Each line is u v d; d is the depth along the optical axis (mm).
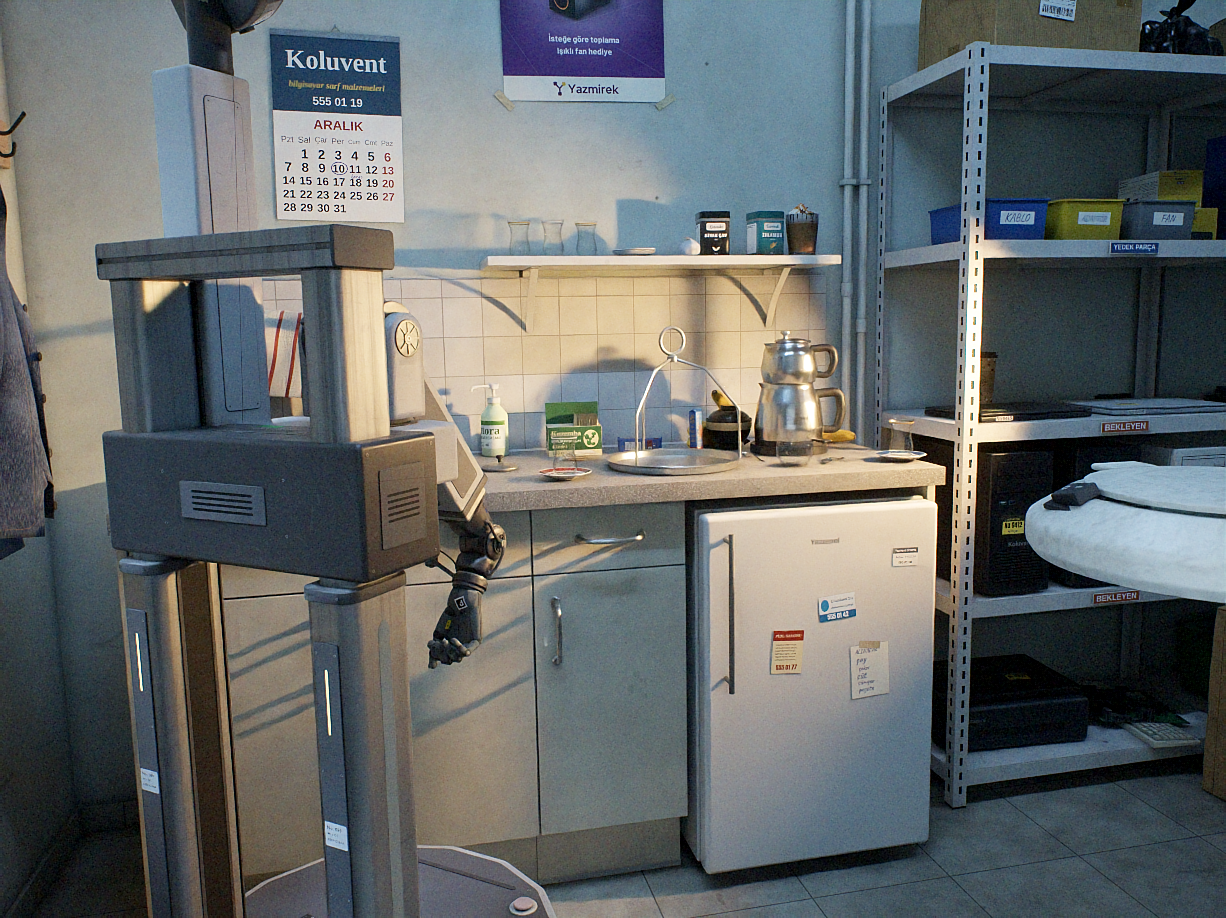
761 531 2010
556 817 2051
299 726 1905
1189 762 2654
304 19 2280
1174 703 2811
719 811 2069
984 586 2389
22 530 1715
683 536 2036
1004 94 2652
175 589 1342
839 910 2019
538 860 2124
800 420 2310
